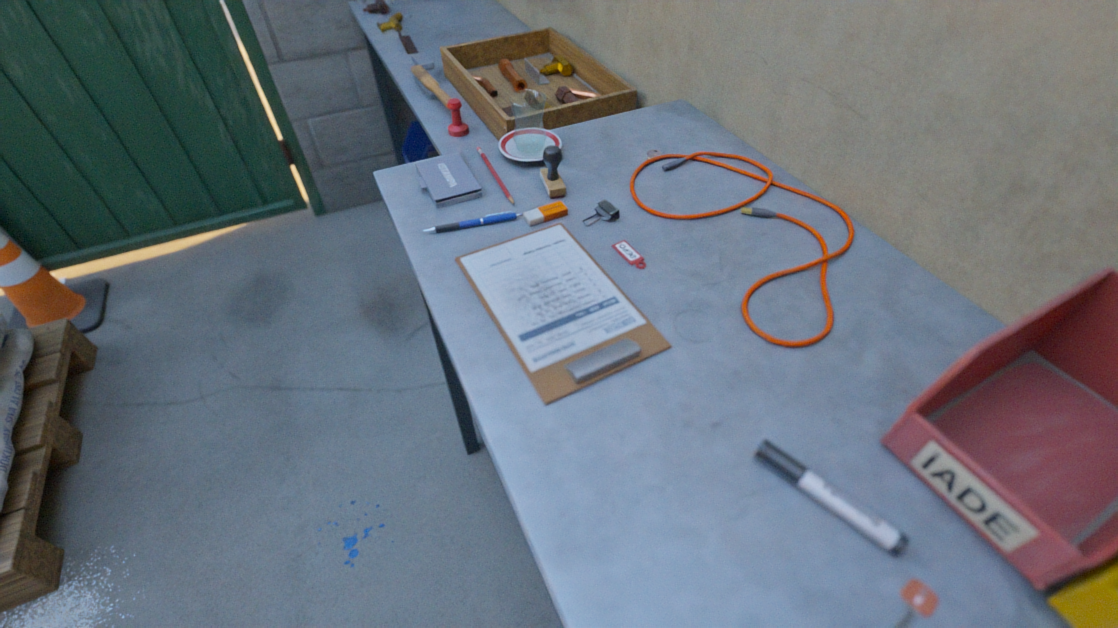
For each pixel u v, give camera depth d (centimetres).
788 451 50.1
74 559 125.0
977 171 59.1
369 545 127.0
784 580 42.3
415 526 130.1
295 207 210.8
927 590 41.6
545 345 58.5
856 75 68.5
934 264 67.1
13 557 111.7
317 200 212.8
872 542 44.3
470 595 119.4
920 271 67.4
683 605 41.1
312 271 194.2
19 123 159.7
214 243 205.5
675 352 58.4
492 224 74.3
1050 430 50.7
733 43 85.9
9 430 125.8
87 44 154.7
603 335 59.5
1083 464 48.3
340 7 172.9
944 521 45.5
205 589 120.4
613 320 61.1
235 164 193.7
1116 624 36.6
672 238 72.1
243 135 188.6
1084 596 38.1
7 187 168.8
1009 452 49.1
